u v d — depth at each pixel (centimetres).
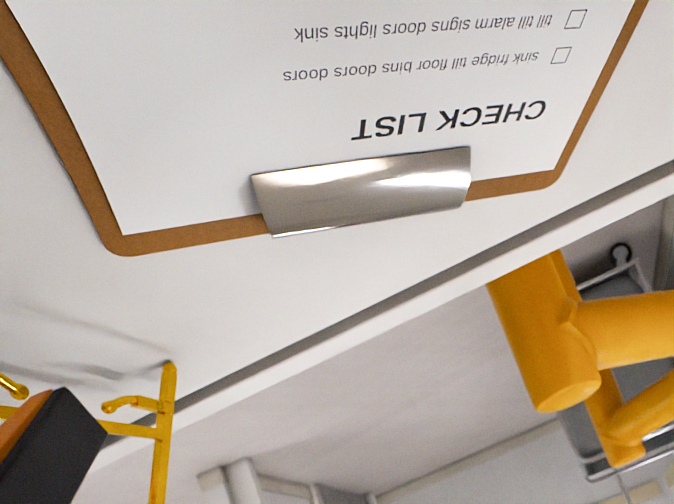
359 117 25.6
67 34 19.3
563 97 28.8
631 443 133.8
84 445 7.4
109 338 34.0
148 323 34.1
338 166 27.5
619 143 34.4
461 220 35.8
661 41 28.4
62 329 31.8
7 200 24.0
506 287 69.4
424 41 23.4
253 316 37.2
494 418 467.6
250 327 38.1
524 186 34.4
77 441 7.3
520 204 36.4
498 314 71.7
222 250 30.8
